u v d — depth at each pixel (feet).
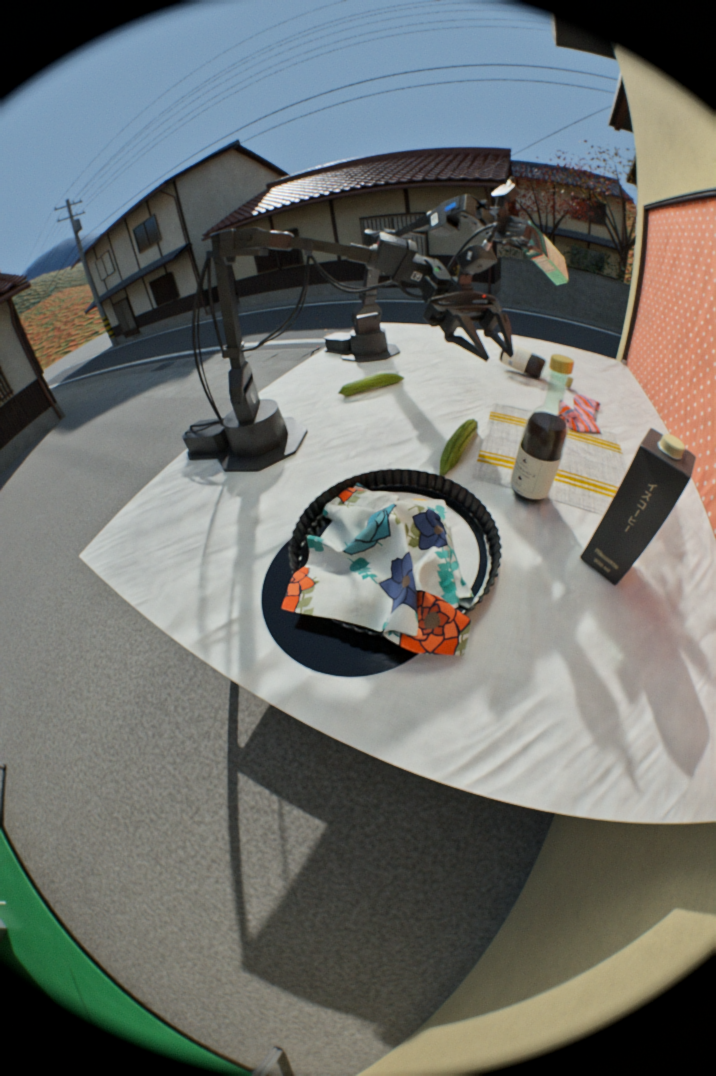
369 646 1.190
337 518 1.555
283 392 2.890
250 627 1.303
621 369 2.861
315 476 1.926
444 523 1.389
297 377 3.120
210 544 1.660
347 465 1.960
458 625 1.076
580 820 1.656
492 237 0.990
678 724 0.698
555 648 1.058
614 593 1.148
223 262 1.273
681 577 1.101
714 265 0.753
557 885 1.255
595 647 1.018
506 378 2.646
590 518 1.445
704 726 0.636
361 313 2.943
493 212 1.386
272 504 1.807
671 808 0.492
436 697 1.026
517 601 1.222
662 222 1.201
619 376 2.702
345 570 1.431
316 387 2.858
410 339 3.663
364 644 1.198
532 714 0.917
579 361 2.980
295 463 2.047
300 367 3.335
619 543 1.065
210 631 1.306
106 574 1.610
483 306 1.367
